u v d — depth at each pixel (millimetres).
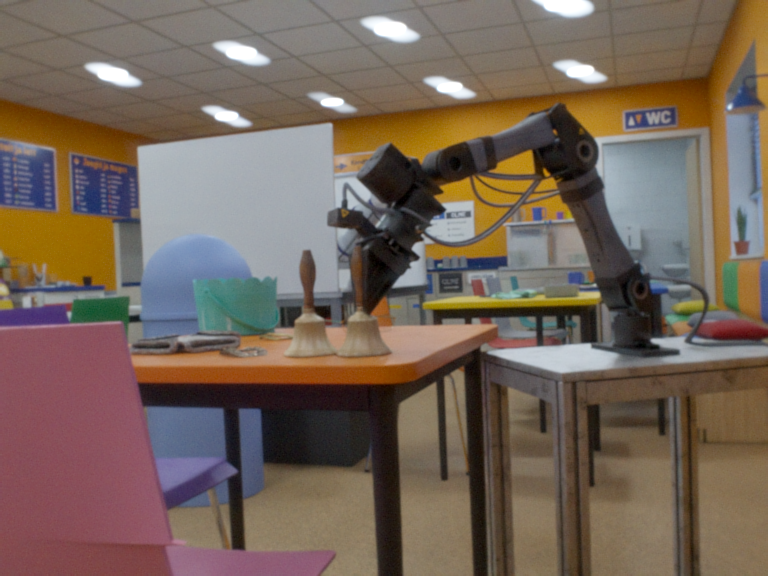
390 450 987
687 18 5243
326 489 2988
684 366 1154
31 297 3777
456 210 7711
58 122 7227
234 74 6199
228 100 7071
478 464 1549
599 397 1125
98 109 7158
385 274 1089
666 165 9837
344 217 1063
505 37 5535
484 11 4961
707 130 6910
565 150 1214
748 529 2303
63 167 7276
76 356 683
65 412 699
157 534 708
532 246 7462
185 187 4440
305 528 2524
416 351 1092
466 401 1556
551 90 7237
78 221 7456
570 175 1302
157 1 4515
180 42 5308
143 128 8122
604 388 1127
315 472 3262
